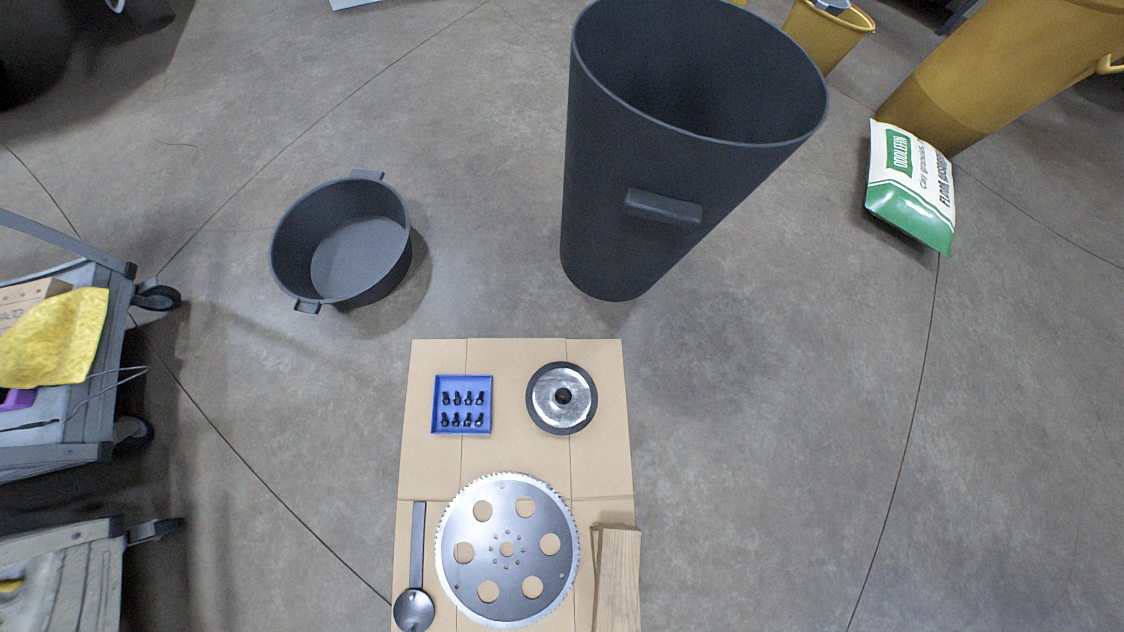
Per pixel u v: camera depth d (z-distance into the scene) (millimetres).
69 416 484
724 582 677
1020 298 954
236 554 652
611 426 770
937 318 907
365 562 667
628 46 520
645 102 632
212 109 1102
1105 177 1215
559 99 1125
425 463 730
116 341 621
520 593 648
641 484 739
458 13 1305
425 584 653
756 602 663
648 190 436
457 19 1288
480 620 627
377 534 686
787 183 1044
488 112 1093
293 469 719
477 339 826
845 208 1025
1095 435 800
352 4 1320
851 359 852
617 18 466
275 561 654
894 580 674
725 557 693
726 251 944
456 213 953
